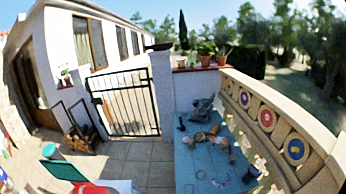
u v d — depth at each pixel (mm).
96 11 1898
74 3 1169
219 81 1142
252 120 599
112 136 1615
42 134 1440
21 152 720
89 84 1202
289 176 214
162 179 961
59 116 1386
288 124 310
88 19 1830
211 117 1051
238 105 785
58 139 1413
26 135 1105
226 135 802
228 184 443
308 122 207
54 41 1039
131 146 1423
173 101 1221
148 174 1025
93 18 1988
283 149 314
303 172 150
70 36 1379
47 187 510
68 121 1415
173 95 1192
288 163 255
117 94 3277
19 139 818
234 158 545
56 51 1115
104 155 1250
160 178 973
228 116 1026
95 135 1346
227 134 810
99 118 1409
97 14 2055
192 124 996
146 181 941
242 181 431
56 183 640
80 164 1042
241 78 737
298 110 287
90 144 1196
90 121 1362
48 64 1017
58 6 909
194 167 599
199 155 680
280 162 303
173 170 1056
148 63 8491
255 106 581
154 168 1095
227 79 963
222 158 619
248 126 627
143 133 1668
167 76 1110
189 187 479
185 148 754
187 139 798
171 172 1034
